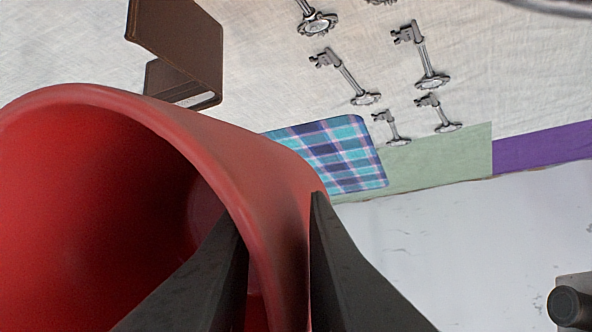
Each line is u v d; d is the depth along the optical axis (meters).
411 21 0.315
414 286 0.747
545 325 0.637
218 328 0.058
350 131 0.508
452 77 0.403
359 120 0.480
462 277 0.709
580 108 0.488
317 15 0.298
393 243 0.787
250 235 0.070
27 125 0.094
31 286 0.123
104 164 0.130
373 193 0.797
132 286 0.152
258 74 0.378
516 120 0.510
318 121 0.476
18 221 0.117
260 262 0.070
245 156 0.088
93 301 0.138
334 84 0.403
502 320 0.666
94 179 0.132
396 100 0.442
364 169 0.651
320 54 0.348
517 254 0.691
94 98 0.080
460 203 0.751
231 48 0.339
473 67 0.388
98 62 0.346
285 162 0.119
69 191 0.127
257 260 0.070
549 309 0.161
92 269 0.141
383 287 0.059
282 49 0.344
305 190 0.118
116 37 0.317
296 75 0.383
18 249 0.119
